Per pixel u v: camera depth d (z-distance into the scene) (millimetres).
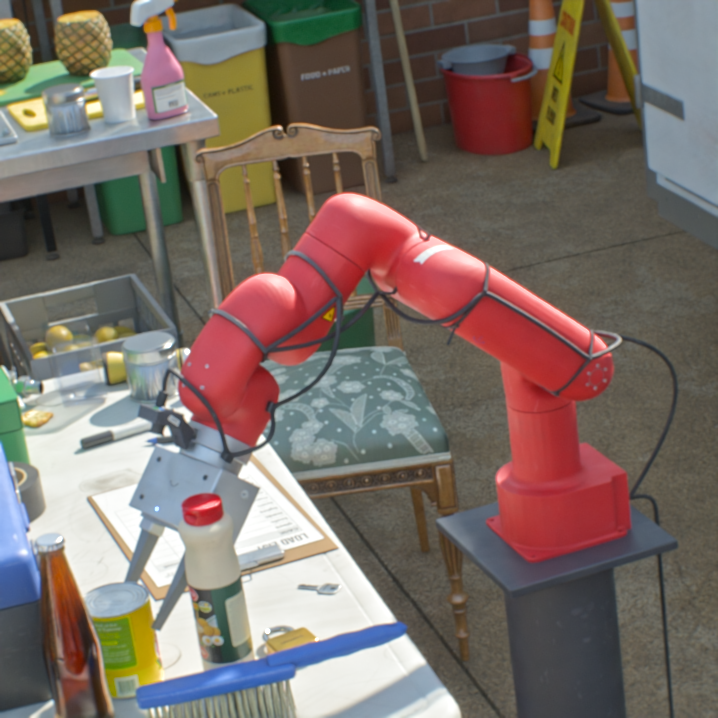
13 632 2128
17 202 6132
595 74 6981
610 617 2449
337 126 6246
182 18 6378
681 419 4424
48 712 2152
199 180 3826
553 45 6630
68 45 4116
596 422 4464
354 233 2166
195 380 2133
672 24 4098
